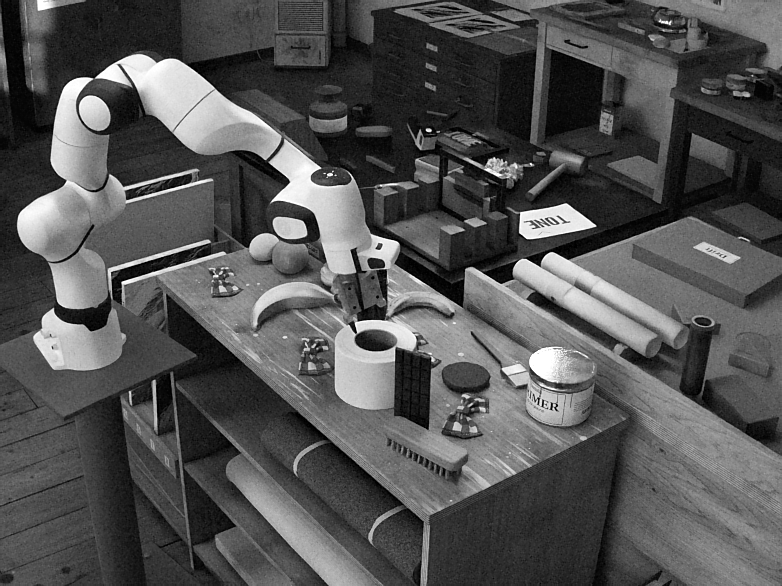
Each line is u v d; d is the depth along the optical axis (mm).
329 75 6697
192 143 1932
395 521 2105
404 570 2052
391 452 1971
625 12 4915
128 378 2277
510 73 5092
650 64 4457
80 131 2013
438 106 3562
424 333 2329
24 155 5542
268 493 2573
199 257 2997
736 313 2431
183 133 1923
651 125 5338
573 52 4801
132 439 3305
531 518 2035
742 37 4658
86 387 2243
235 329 2326
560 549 2149
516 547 2047
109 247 3005
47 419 3550
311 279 2523
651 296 2490
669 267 2576
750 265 2556
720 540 2017
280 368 2200
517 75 5125
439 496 1867
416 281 2526
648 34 4595
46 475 3296
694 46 4439
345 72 6754
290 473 2359
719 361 2254
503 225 2616
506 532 2004
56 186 5193
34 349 2364
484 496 1896
